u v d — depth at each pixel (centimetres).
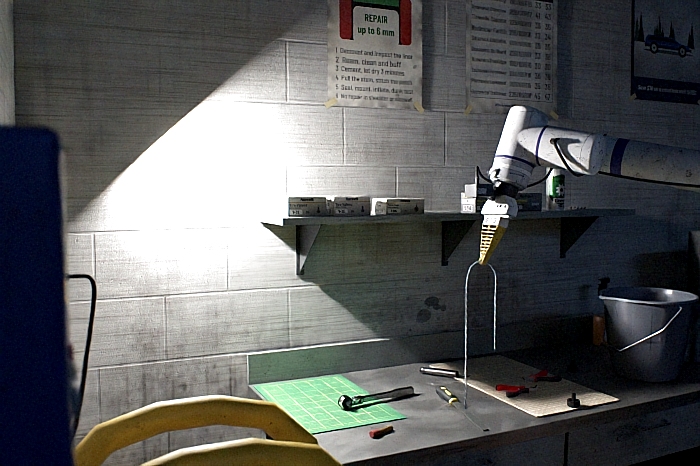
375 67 224.5
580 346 257.5
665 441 202.7
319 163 218.5
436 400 194.5
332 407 188.0
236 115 206.0
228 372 210.1
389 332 233.5
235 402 121.7
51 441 45.3
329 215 200.9
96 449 110.9
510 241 253.0
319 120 217.6
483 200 221.1
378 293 230.7
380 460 154.5
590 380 212.7
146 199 196.3
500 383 209.1
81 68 186.4
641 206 281.2
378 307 231.0
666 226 288.4
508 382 210.1
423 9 231.1
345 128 221.6
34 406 44.8
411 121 231.8
